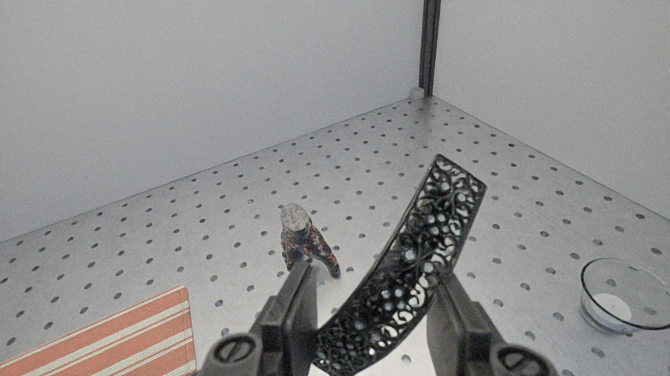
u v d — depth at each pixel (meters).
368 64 0.777
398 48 0.788
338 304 0.450
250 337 0.075
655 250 0.458
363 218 0.569
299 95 0.743
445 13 0.735
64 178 0.623
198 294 0.491
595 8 0.471
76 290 0.525
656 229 0.479
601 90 0.505
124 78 0.572
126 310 0.482
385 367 0.381
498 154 0.658
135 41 0.549
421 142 0.724
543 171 0.603
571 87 0.544
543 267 0.454
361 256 0.507
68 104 0.558
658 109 0.449
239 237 0.571
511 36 0.609
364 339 0.104
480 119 0.761
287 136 0.793
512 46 0.615
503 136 0.703
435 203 0.103
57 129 0.572
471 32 0.689
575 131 0.566
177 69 0.601
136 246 0.585
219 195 0.668
